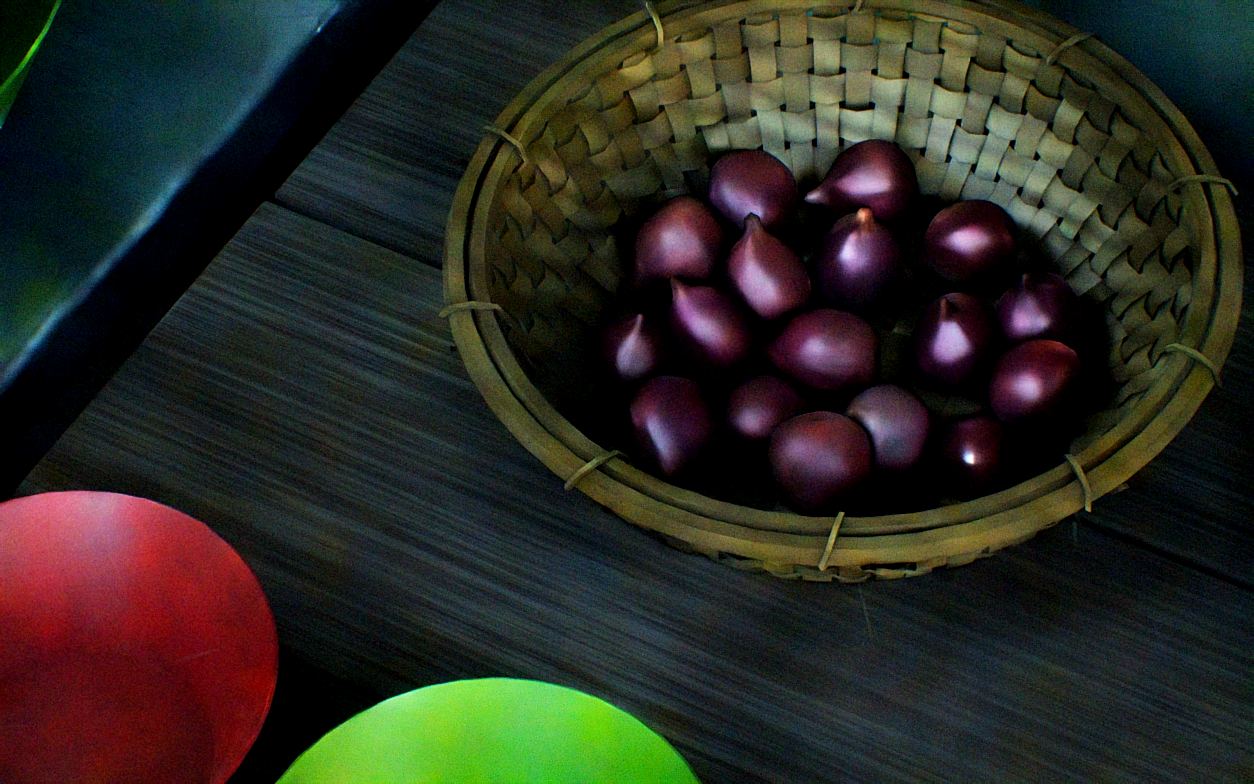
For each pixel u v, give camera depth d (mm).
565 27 1006
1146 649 831
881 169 914
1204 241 848
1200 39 919
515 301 889
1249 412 884
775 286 888
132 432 899
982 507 789
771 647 837
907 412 848
